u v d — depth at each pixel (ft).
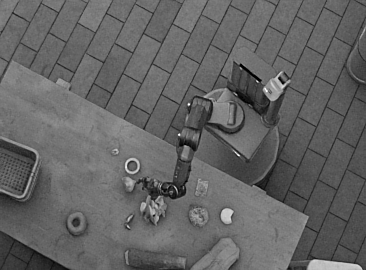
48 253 13.894
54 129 14.340
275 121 14.431
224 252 13.924
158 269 14.013
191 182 14.370
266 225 14.335
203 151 16.170
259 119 14.481
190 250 14.129
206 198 14.337
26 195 13.459
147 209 14.006
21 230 13.929
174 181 13.416
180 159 13.319
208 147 16.195
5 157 13.953
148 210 13.966
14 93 14.404
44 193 14.096
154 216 14.192
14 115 14.324
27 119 14.331
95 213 14.109
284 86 12.562
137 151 14.395
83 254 13.947
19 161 13.863
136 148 14.405
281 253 14.258
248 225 14.307
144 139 14.450
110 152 14.348
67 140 14.322
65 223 14.026
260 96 13.878
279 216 14.387
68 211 14.072
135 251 13.813
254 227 14.309
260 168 16.202
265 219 14.354
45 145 14.268
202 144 16.196
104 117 14.465
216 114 14.169
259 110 14.457
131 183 14.105
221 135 14.362
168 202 14.263
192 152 13.332
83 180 14.206
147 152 14.408
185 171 13.372
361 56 16.532
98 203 14.149
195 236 14.186
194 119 13.576
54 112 14.401
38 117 14.357
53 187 14.132
